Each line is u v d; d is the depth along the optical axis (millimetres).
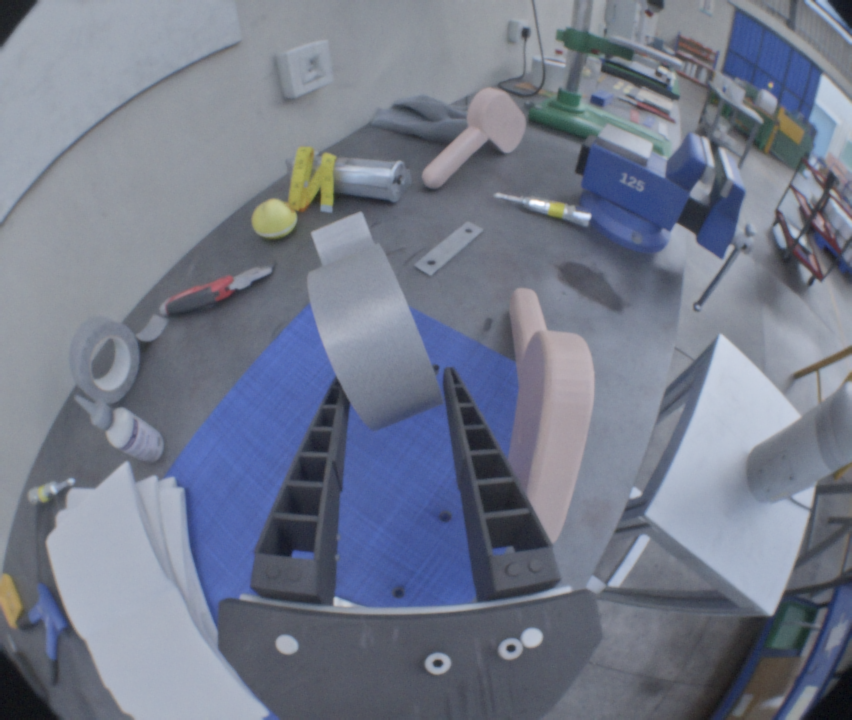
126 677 105
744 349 1313
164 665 132
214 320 359
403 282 379
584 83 1036
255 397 307
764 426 354
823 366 952
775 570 232
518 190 474
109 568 167
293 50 362
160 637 147
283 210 396
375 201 459
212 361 330
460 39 678
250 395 308
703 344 1331
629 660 687
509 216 440
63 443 263
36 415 254
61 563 150
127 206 313
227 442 283
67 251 251
